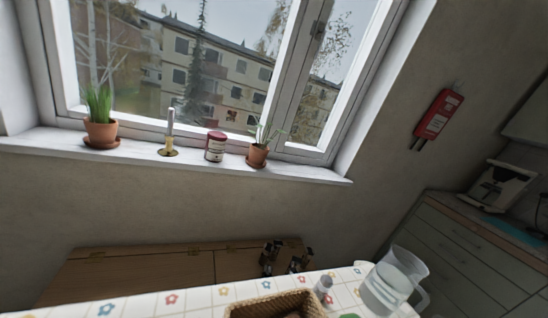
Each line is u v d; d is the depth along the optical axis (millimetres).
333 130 997
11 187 572
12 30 486
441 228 1233
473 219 1089
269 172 793
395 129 955
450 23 759
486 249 1042
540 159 1247
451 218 1195
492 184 1234
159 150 676
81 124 646
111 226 736
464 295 1099
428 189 1351
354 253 1483
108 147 594
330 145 1032
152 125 722
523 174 1185
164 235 835
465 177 1434
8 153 531
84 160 597
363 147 947
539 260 877
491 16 802
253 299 407
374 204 1230
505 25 848
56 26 533
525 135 1124
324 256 1361
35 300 793
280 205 967
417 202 1377
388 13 783
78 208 664
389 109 879
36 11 500
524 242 933
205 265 816
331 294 539
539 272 882
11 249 661
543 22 910
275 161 937
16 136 523
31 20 504
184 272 764
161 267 755
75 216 674
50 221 656
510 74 1020
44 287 776
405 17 795
